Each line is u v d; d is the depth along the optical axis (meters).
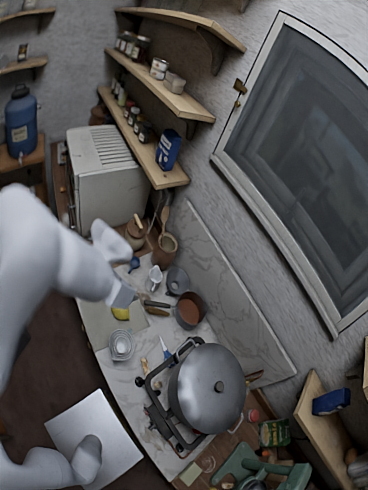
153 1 0.789
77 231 0.843
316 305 0.520
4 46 0.400
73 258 0.190
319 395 0.486
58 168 1.090
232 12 0.502
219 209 0.801
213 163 0.773
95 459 0.296
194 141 0.825
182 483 0.448
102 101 1.307
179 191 0.977
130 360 0.708
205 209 0.863
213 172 0.783
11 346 0.101
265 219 0.634
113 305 0.298
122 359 0.657
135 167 0.867
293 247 0.581
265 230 0.654
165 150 0.778
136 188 0.967
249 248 0.723
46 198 1.169
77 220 0.811
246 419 0.709
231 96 0.630
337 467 0.273
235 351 0.860
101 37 0.918
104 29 0.886
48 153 1.226
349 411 0.406
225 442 0.622
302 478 0.259
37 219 0.114
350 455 0.272
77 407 0.543
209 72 0.671
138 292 0.910
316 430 0.389
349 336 0.437
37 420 0.709
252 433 0.680
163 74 0.737
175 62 0.795
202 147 0.798
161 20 0.749
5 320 0.092
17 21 0.363
